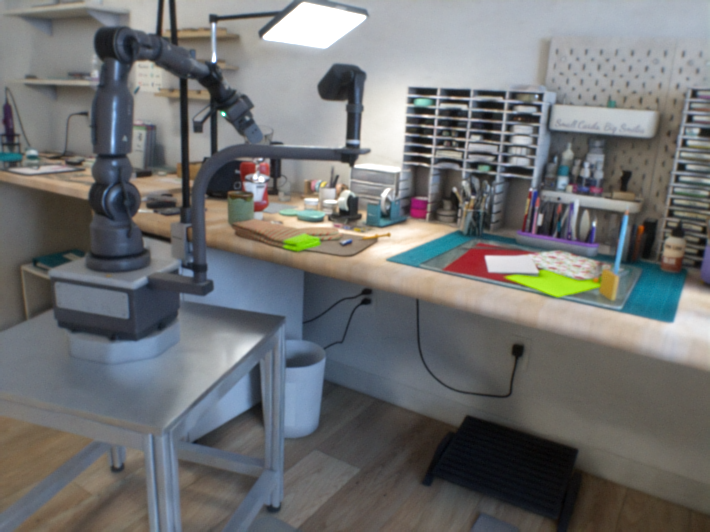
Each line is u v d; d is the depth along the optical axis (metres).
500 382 1.934
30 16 2.758
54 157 2.806
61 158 2.747
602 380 1.746
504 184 1.691
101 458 1.764
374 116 1.983
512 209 1.739
